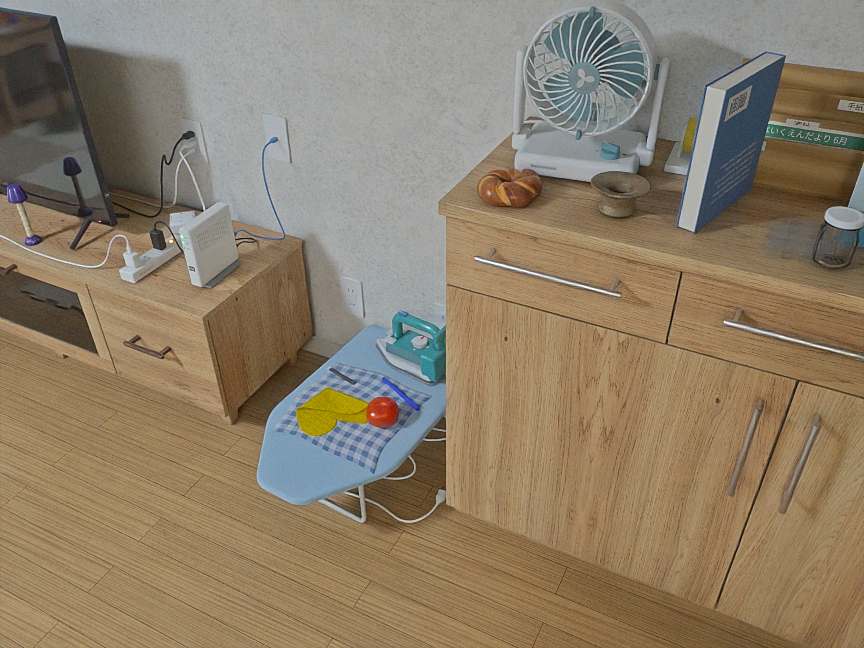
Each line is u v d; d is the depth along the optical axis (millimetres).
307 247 2090
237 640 1562
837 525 1270
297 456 1699
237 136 1985
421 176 1782
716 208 1203
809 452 1168
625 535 1522
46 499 1868
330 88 1766
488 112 1611
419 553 1726
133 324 1915
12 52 1794
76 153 1890
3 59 1823
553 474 1523
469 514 1808
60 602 1639
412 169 1783
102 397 2165
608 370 1315
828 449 1198
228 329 1862
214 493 1876
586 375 1344
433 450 1981
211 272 1851
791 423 1203
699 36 1340
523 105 1354
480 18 1507
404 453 1703
